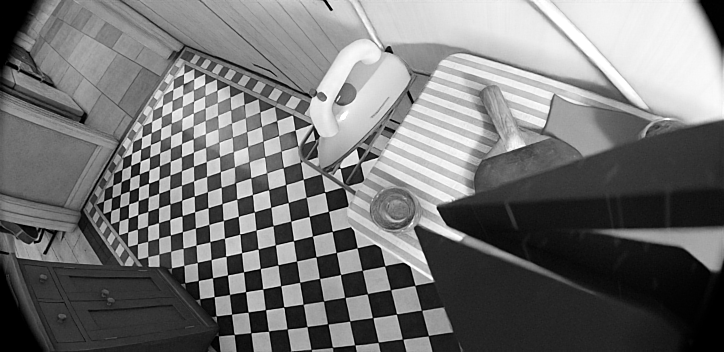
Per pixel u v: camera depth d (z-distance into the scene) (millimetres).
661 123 362
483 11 456
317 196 1564
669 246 67
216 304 1586
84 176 2203
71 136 2028
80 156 2135
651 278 64
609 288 70
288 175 1661
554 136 445
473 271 62
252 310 1505
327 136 519
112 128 2414
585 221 62
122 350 1080
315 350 1344
